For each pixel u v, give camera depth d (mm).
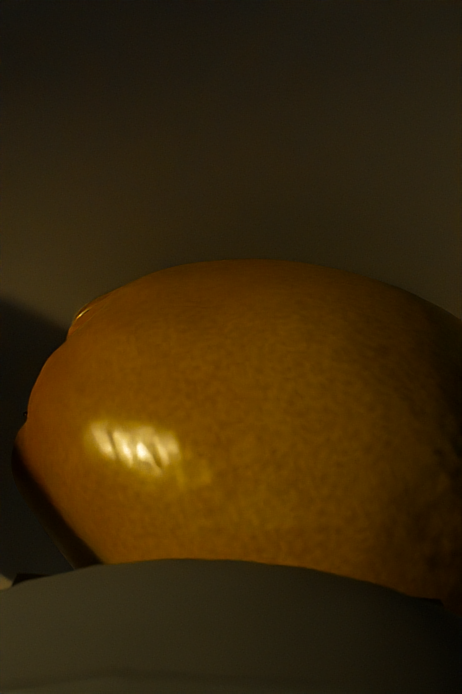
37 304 235
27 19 211
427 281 233
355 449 166
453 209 226
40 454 187
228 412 169
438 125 219
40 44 213
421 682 78
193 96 217
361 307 186
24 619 85
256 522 164
